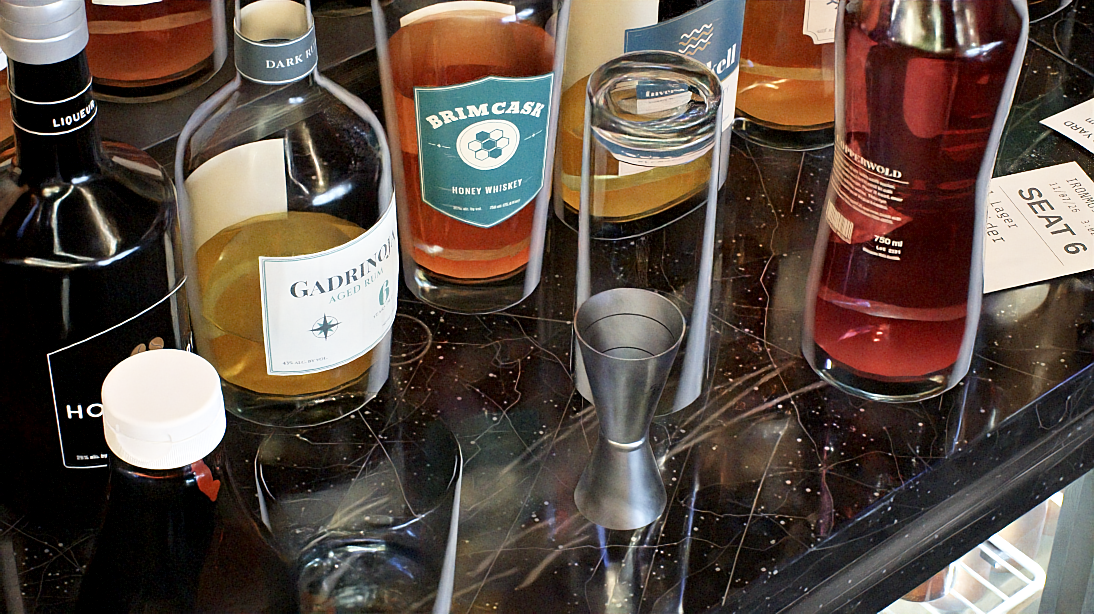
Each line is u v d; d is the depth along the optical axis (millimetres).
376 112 1267
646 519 1036
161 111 1119
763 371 1114
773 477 1061
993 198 1215
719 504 1048
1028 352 1127
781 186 1223
